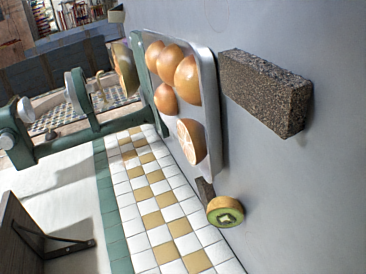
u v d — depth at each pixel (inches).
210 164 12.71
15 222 16.49
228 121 11.48
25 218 18.75
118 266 17.78
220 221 13.09
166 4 13.90
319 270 7.33
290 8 5.37
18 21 185.90
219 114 11.85
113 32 204.80
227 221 13.00
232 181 13.42
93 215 23.35
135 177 27.14
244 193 12.29
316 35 4.95
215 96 11.18
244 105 7.91
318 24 4.76
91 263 18.50
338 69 4.71
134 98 78.36
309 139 6.47
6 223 15.30
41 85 96.93
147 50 17.36
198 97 11.62
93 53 99.76
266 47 6.96
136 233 20.48
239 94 7.97
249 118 9.50
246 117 9.70
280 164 8.34
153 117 27.44
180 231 20.04
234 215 12.59
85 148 34.78
